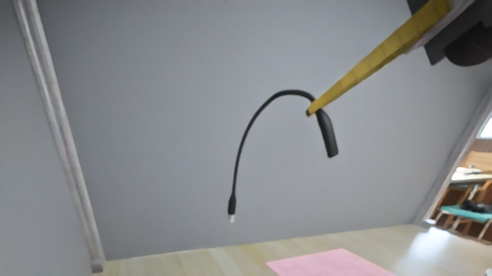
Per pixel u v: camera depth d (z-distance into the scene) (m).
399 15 0.524
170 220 0.639
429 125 0.705
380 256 0.686
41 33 0.376
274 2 0.453
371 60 0.170
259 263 0.645
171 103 0.495
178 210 0.629
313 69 0.535
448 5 0.147
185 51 0.455
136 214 0.603
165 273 0.597
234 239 0.733
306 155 0.646
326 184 0.717
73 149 0.471
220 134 0.555
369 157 0.707
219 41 0.461
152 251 0.675
